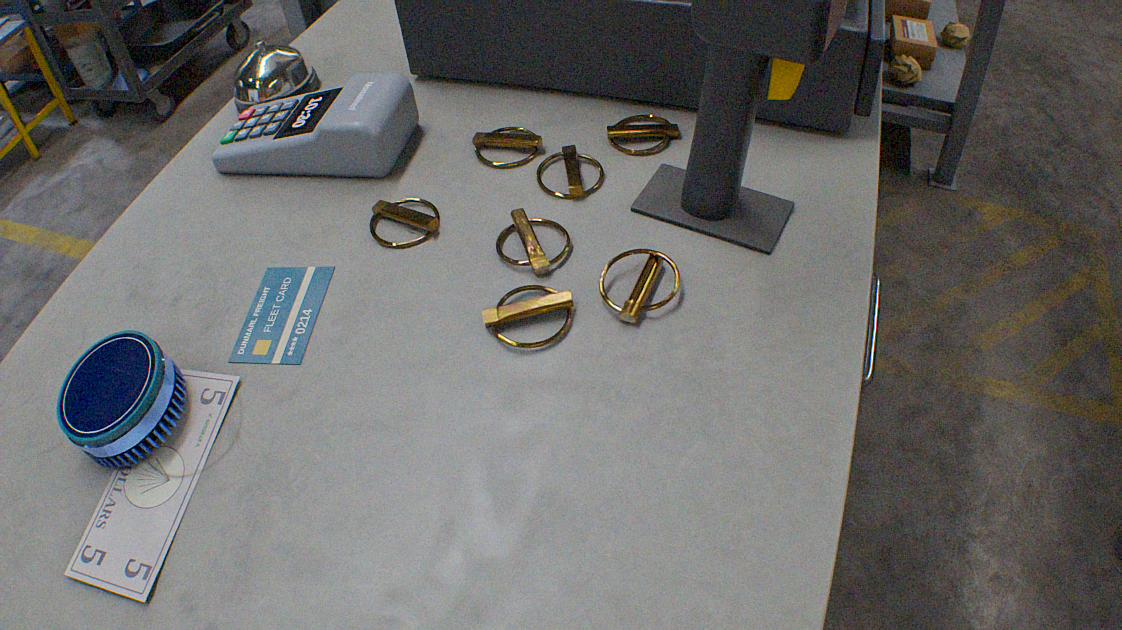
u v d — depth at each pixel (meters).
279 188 0.581
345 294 0.497
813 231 0.502
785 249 0.492
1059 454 1.366
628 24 0.554
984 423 1.438
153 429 0.410
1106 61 2.353
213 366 0.465
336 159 0.564
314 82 0.667
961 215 1.842
